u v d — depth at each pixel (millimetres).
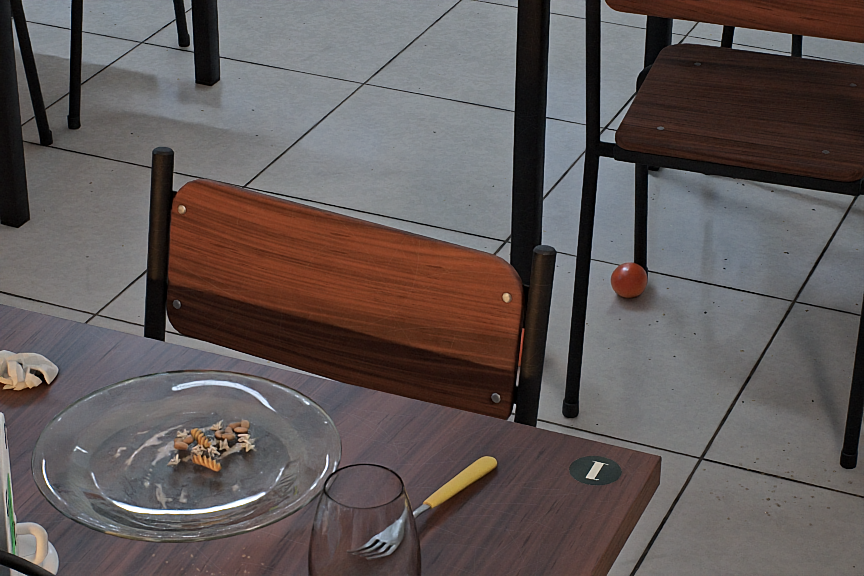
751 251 3758
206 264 2151
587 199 3155
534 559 1704
